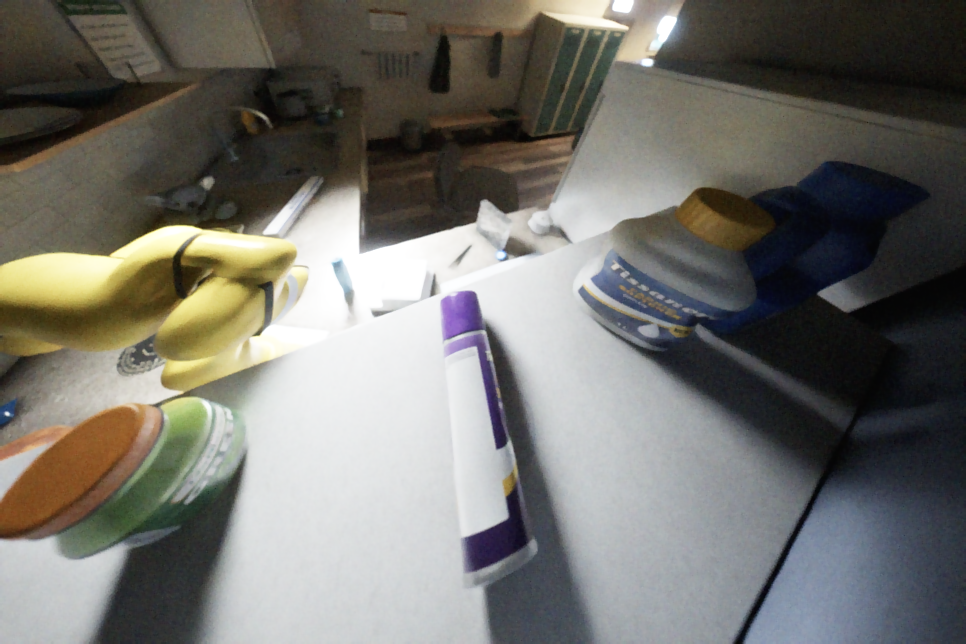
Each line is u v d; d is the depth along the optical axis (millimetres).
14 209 510
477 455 174
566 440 207
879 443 200
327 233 818
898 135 299
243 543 157
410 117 2739
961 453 161
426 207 1929
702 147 484
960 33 537
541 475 190
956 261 278
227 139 1250
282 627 137
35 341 263
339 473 184
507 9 2454
